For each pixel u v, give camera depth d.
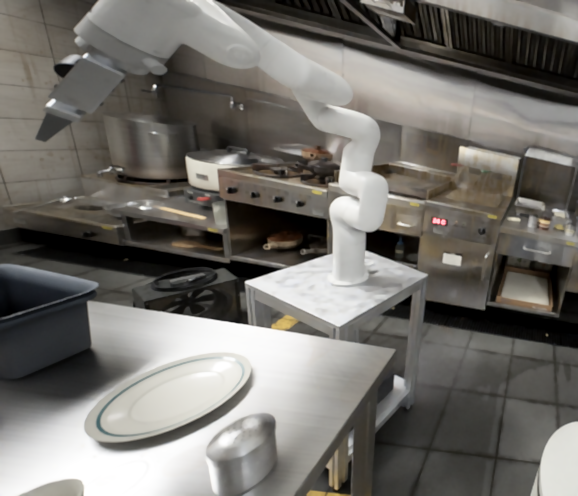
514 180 2.302
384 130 2.396
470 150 2.223
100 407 0.453
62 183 1.900
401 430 1.237
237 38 0.486
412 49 2.253
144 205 1.784
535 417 1.434
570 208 2.640
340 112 0.811
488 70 2.312
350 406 0.553
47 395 0.464
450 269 1.863
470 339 1.849
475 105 2.465
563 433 0.796
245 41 0.497
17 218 1.687
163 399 0.491
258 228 1.957
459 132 2.527
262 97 2.298
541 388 1.609
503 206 2.004
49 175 1.842
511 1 1.535
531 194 2.591
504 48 2.182
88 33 0.389
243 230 1.856
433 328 1.869
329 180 1.869
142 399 0.484
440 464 1.149
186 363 0.549
